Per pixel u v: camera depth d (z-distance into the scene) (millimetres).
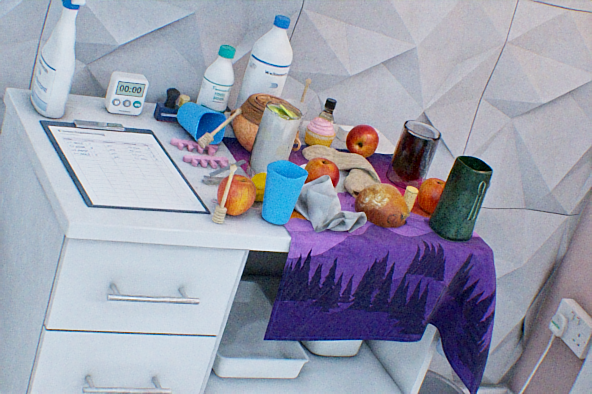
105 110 2599
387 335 2533
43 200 2319
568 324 3359
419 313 2527
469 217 2501
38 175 2323
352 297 2452
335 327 2474
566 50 3111
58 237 2229
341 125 2906
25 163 2435
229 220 2328
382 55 2900
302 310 2422
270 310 2794
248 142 2577
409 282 2487
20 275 2411
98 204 2224
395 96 2983
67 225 2160
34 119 2464
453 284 2564
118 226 2189
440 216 2522
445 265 2495
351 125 2979
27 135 2403
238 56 2771
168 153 2496
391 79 2965
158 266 2285
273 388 2606
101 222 2181
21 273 2406
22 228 2421
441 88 3019
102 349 2327
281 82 2663
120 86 2570
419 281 2494
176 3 2654
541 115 3194
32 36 2592
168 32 2698
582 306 3370
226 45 2635
